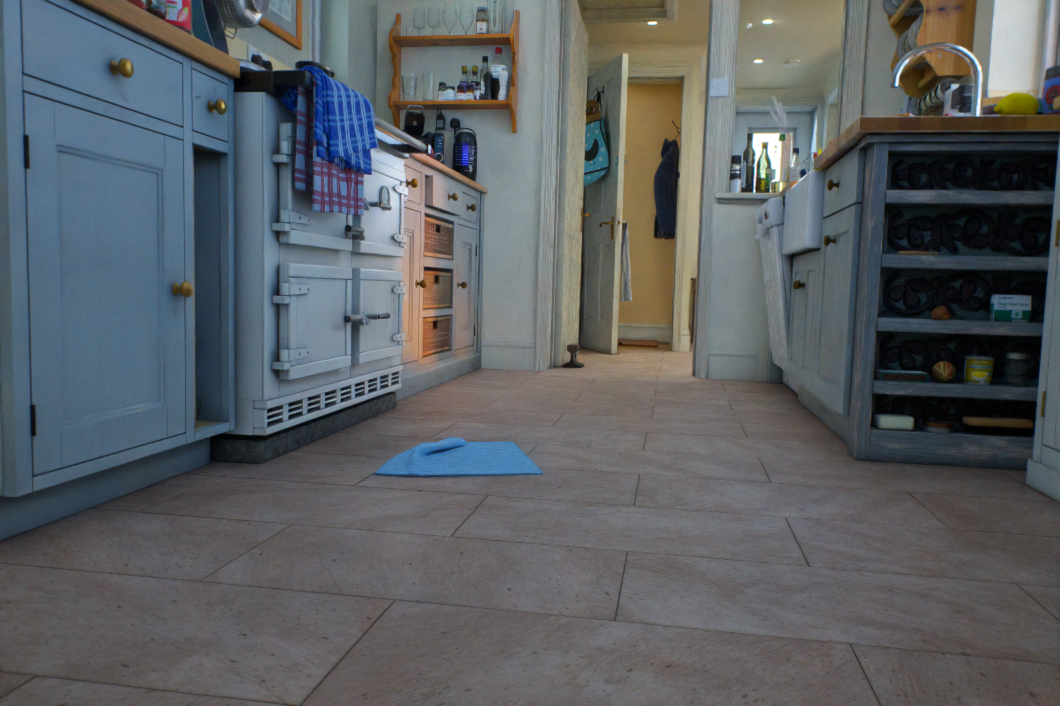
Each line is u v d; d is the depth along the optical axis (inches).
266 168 74.67
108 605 43.28
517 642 40.12
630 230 277.88
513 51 163.12
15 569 48.17
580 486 72.08
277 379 78.47
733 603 45.99
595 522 61.10
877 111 156.26
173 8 67.37
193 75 67.42
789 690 36.10
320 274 83.59
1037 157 84.95
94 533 55.22
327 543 54.42
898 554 55.68
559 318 176.97
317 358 84.30
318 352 84.47
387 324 104.50
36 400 52.26
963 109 128.19
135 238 61.61
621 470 78.93
